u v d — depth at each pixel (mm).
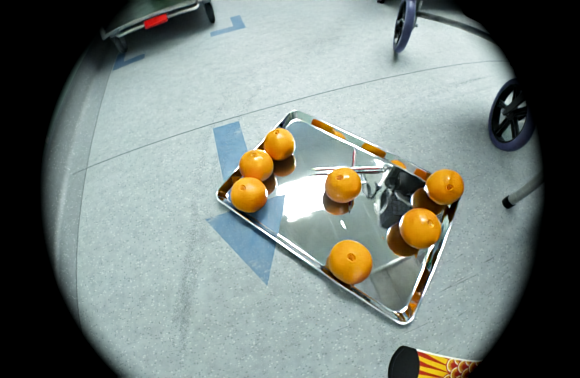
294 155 573
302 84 702
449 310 388
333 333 387
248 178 468
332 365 362
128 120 680
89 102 757
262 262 452
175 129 642
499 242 438
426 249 445
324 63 751
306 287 427
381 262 440
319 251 457
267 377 358
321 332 389
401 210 488
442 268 425
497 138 531
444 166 535
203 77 754
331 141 588
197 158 586
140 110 698
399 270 430
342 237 468
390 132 593
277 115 643
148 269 456
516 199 438
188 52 847
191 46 869
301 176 542
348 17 916
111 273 453
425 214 403
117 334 393
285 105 661
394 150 565
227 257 461
